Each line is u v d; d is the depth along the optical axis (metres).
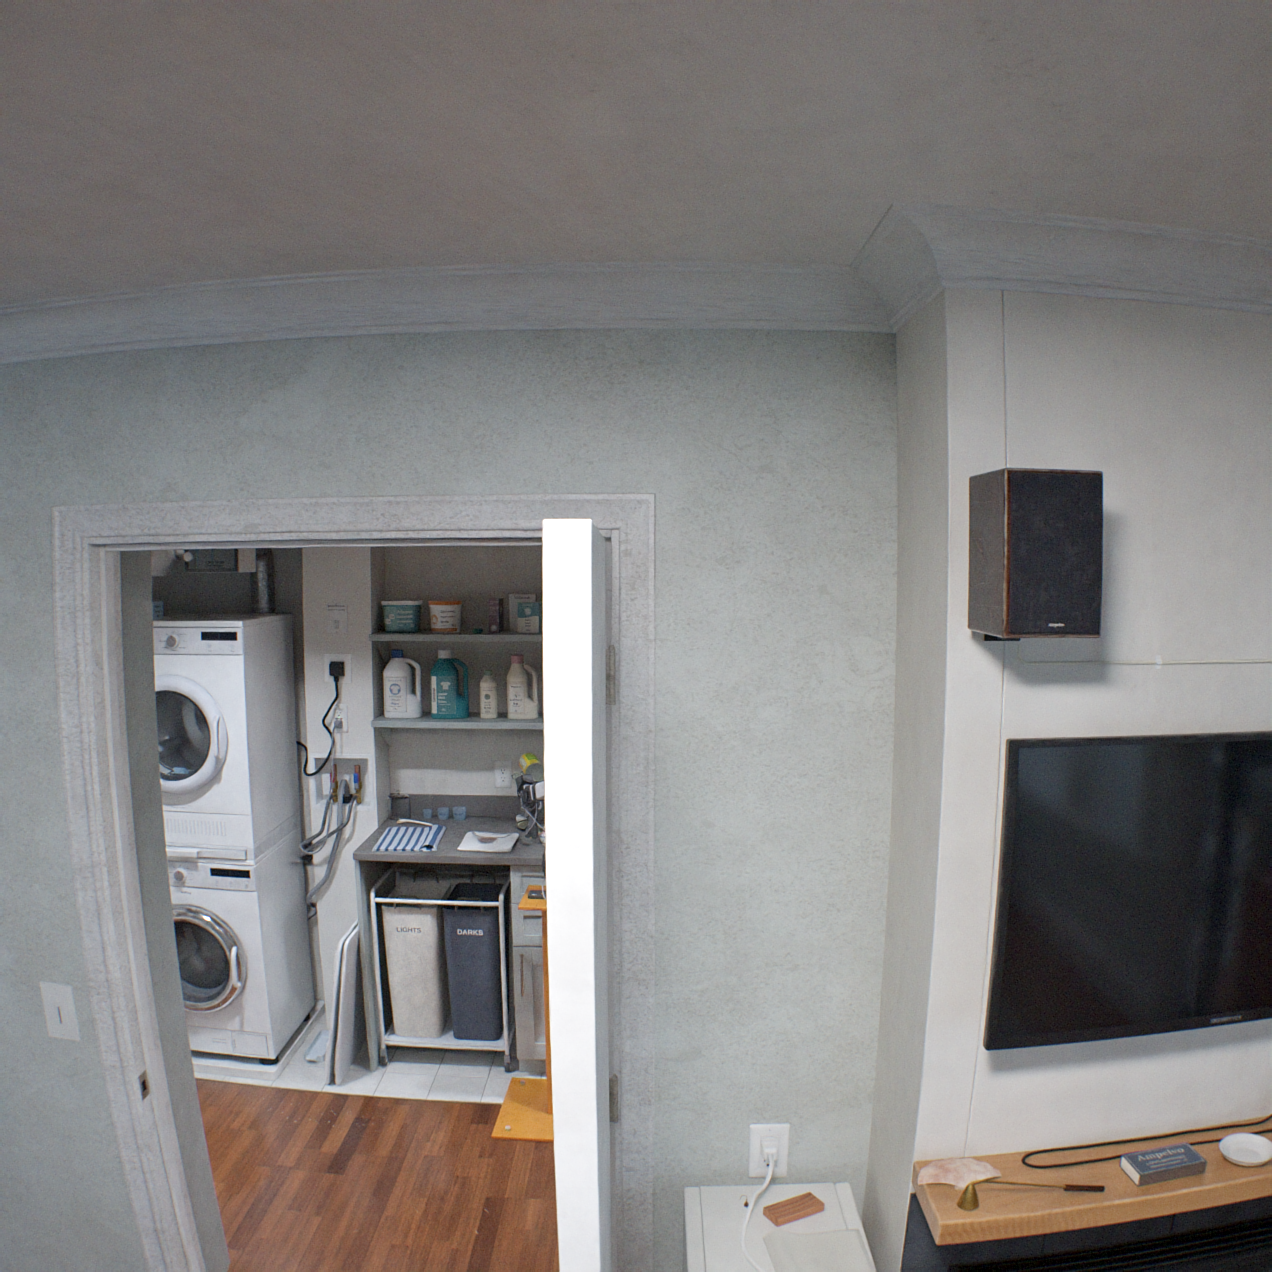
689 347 1.639
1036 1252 1.417
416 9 0.753
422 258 1.503
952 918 1.390
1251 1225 1.518
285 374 1.647
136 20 0.710
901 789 1.613
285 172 1.107
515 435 1.651
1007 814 1.273
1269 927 1.281
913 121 0.984
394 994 3.904
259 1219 2.756
